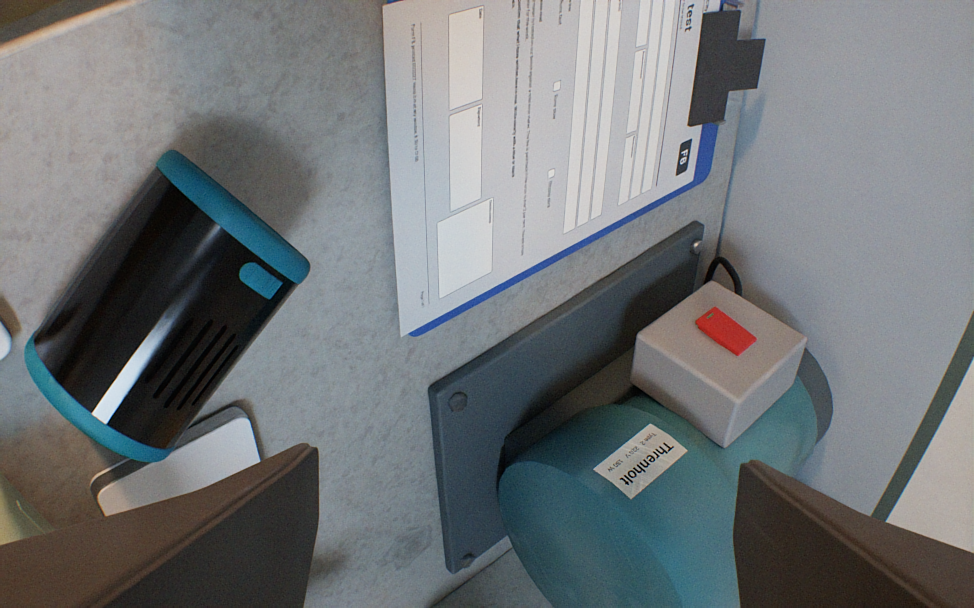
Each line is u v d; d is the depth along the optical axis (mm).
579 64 488
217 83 335
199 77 328
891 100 570
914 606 58
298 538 99
